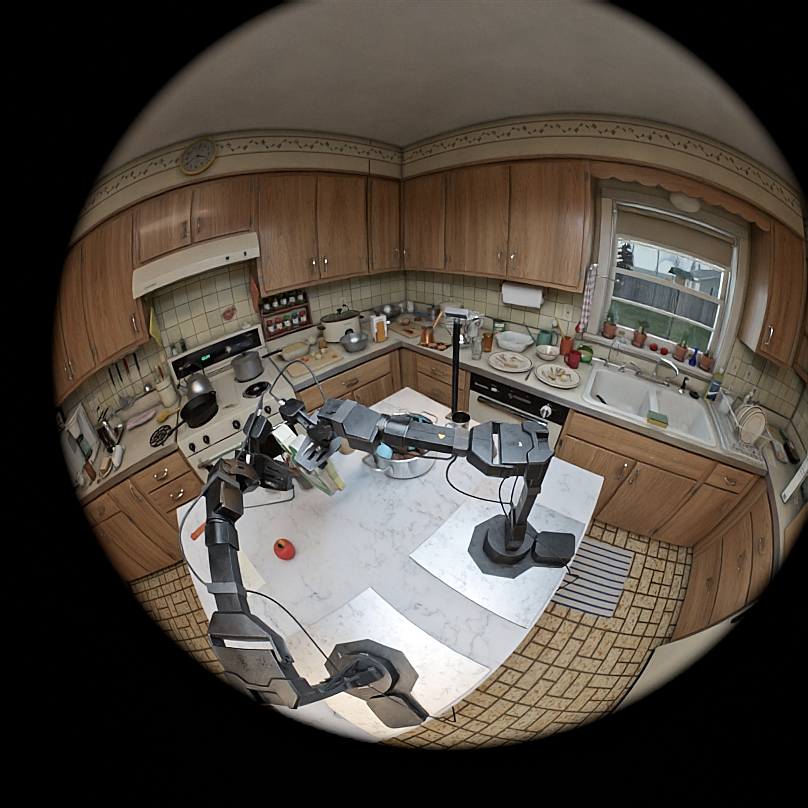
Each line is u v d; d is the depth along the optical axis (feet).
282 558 1.369
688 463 2.371
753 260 1.616
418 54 1.285
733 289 2.302
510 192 3.885
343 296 6.231
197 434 2.390
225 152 1.891
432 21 0.630
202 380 3.147
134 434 1.673
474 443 1.164
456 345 3.081
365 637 0.911
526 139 3.124
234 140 1.881
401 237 5.926
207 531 0.490
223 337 3.793
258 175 2.718
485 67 1.564
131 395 1.972
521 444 1.162
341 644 0.783
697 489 2.264
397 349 5.794
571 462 3.902
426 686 0.517
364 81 1.766
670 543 2.830
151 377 2.473
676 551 2.554
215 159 1.813
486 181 4.014
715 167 1.171
